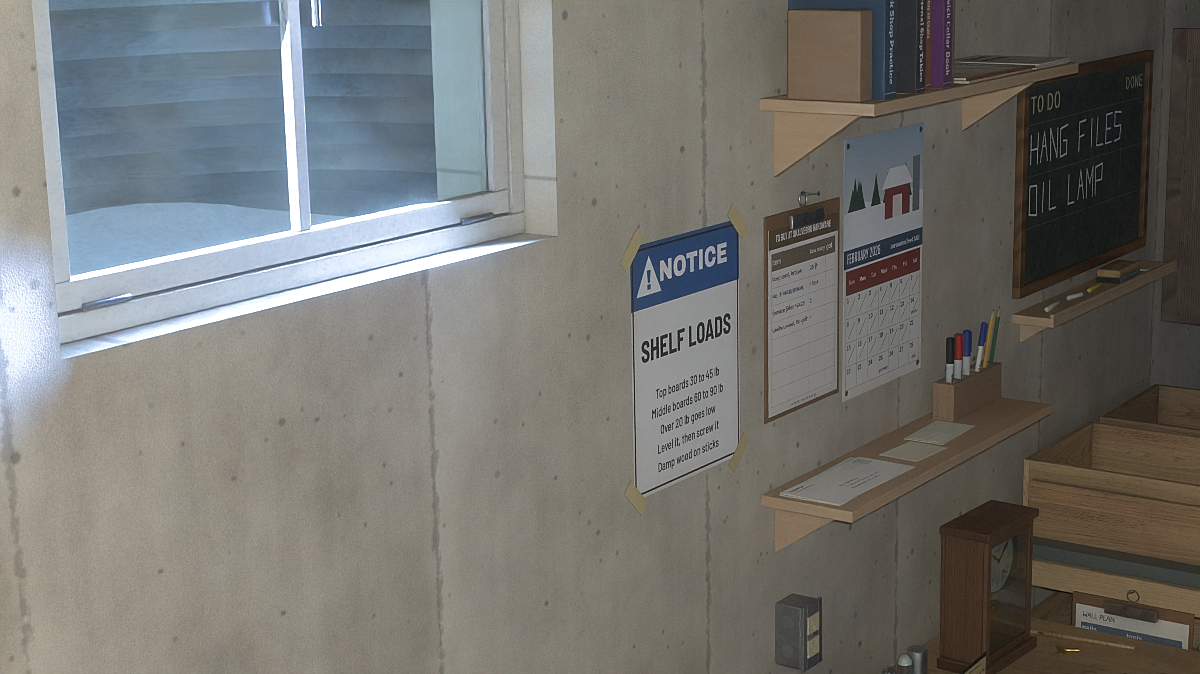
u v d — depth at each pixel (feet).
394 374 7.558
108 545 6.484
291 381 7.101
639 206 8.788
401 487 7.665
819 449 10.414
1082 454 13.032
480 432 8.033
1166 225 14.310
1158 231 14.241
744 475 9.805
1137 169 13.703
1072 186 12.783
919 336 11.232
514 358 8.164
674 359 9.156
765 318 9.774
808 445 10.310
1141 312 14.140
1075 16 12.567
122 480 6.502
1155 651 11.524
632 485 8.979
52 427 6.241
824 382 10.339
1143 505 11.870
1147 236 14.068
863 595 11.025
